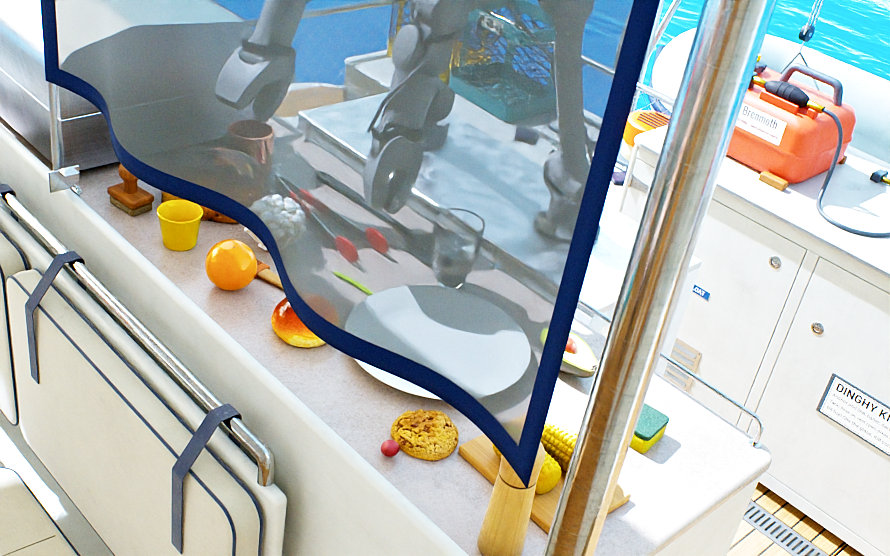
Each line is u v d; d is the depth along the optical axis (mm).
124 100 1315
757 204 2472
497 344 982
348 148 992
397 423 1378
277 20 1110
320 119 1012
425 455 1341
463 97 908
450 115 922
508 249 937
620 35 766
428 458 1342
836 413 2493
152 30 1225
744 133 2583
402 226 999
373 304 1058
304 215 1085
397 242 1010
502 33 863
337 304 1084
